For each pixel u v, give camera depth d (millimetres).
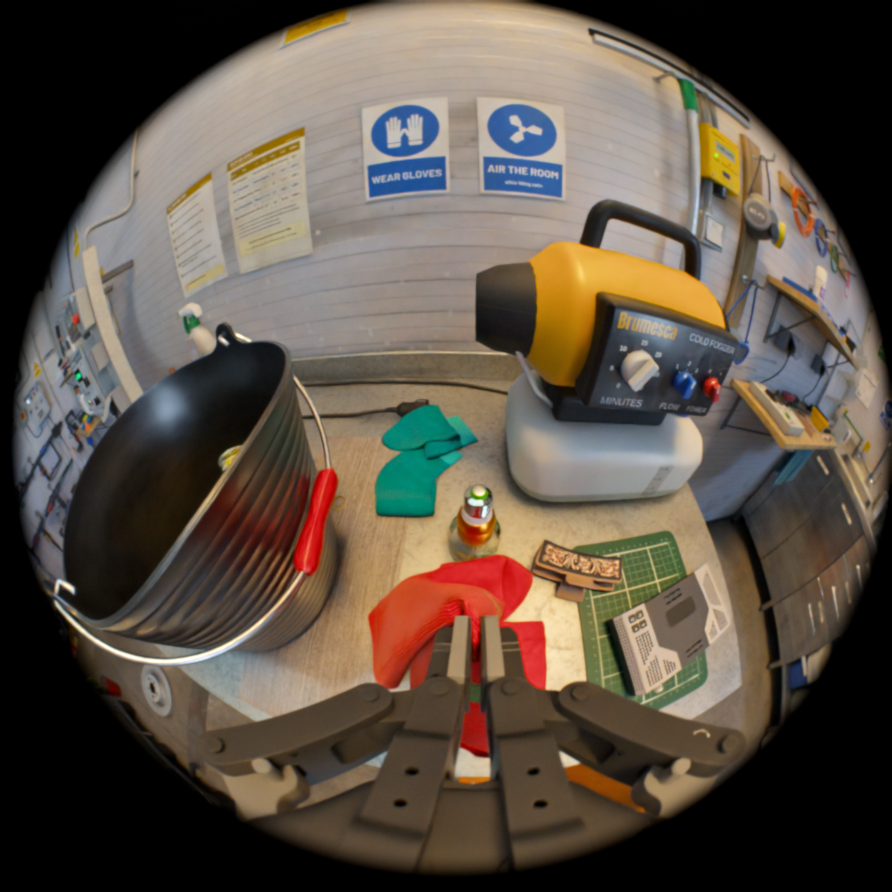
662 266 189
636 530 310
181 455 260
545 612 249
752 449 695
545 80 150
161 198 205
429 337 554
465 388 552
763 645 435
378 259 440
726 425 615
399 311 516
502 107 213
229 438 310
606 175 280
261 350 247
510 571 261
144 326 467
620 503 344
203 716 364
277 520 151
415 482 378
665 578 249
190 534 78
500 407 506
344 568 289
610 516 331
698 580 208
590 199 323
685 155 179
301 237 393
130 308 403
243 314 502
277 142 228
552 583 273
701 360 175
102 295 192
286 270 441
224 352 253
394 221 388
